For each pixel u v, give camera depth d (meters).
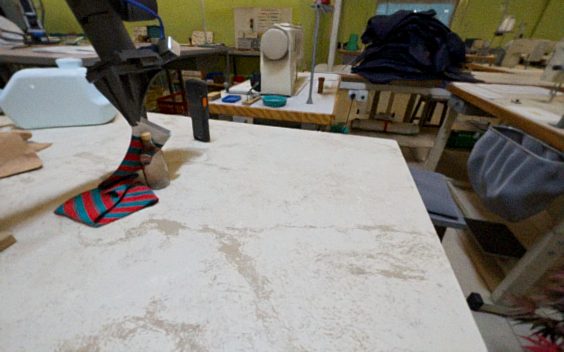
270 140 0.648
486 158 0.883
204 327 0.231
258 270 0.288
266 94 1.108
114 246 0.315
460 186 1.878
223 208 0.389
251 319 0.238
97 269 0.284
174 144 0.608
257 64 4.590
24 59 1.096
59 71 0.631
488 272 1.184
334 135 0.693
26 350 0.211
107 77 0.347
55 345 0.214
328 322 0.238
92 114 0.694
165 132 0.437
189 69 2.194
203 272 0.284
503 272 1.186
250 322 0.236
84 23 0.346
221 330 0.229
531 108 0.990
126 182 0.421
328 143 0.640
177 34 4.676
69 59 0.656
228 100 0.945
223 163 0.525
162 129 0.431
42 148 0.565
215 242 0.325
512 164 0.753
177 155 0.554
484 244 1.223
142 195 0.399
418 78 1.672
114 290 0.261
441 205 0.844
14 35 1.633
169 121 0.765
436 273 0.291
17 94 0.621
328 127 2.352
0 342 0.215
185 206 0.391
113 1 0.374
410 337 0.228
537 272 0.851
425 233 0.351
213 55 2.414
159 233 0.337
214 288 0.266
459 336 0.230
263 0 4.046
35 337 0.220
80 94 0.662
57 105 0.658
